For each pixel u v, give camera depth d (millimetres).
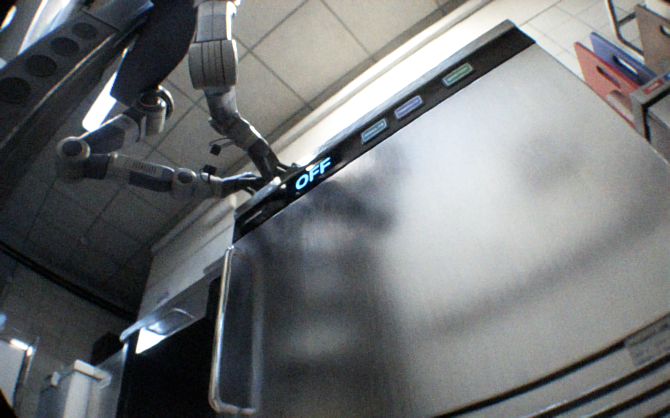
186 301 1079
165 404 1338
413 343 420
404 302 460
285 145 2773
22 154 453
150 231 3554
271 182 868
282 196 808
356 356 461
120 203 3244
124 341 1311
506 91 536
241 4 2147
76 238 3527
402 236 523
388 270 506
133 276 4078
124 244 3661
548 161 426
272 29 2304
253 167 2892
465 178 503
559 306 331
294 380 503
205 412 1472
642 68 623
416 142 612
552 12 1651
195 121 2735
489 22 1973
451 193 505
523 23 1757
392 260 511
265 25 2273
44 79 466
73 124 2570
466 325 389
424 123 625
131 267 3953
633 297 282
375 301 491
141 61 941
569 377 295
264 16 2227
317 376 482
